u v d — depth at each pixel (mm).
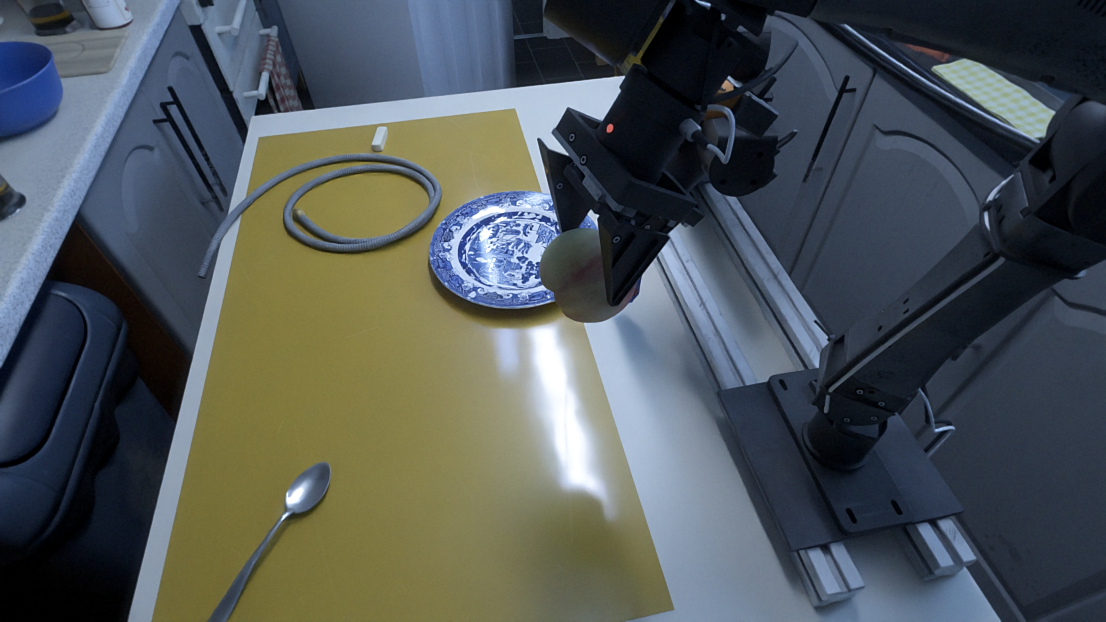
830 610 569
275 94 1882
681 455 678
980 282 407
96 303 954
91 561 903
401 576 590
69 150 913
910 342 464
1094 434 913
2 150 913
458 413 715
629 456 677
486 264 875
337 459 675
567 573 592
